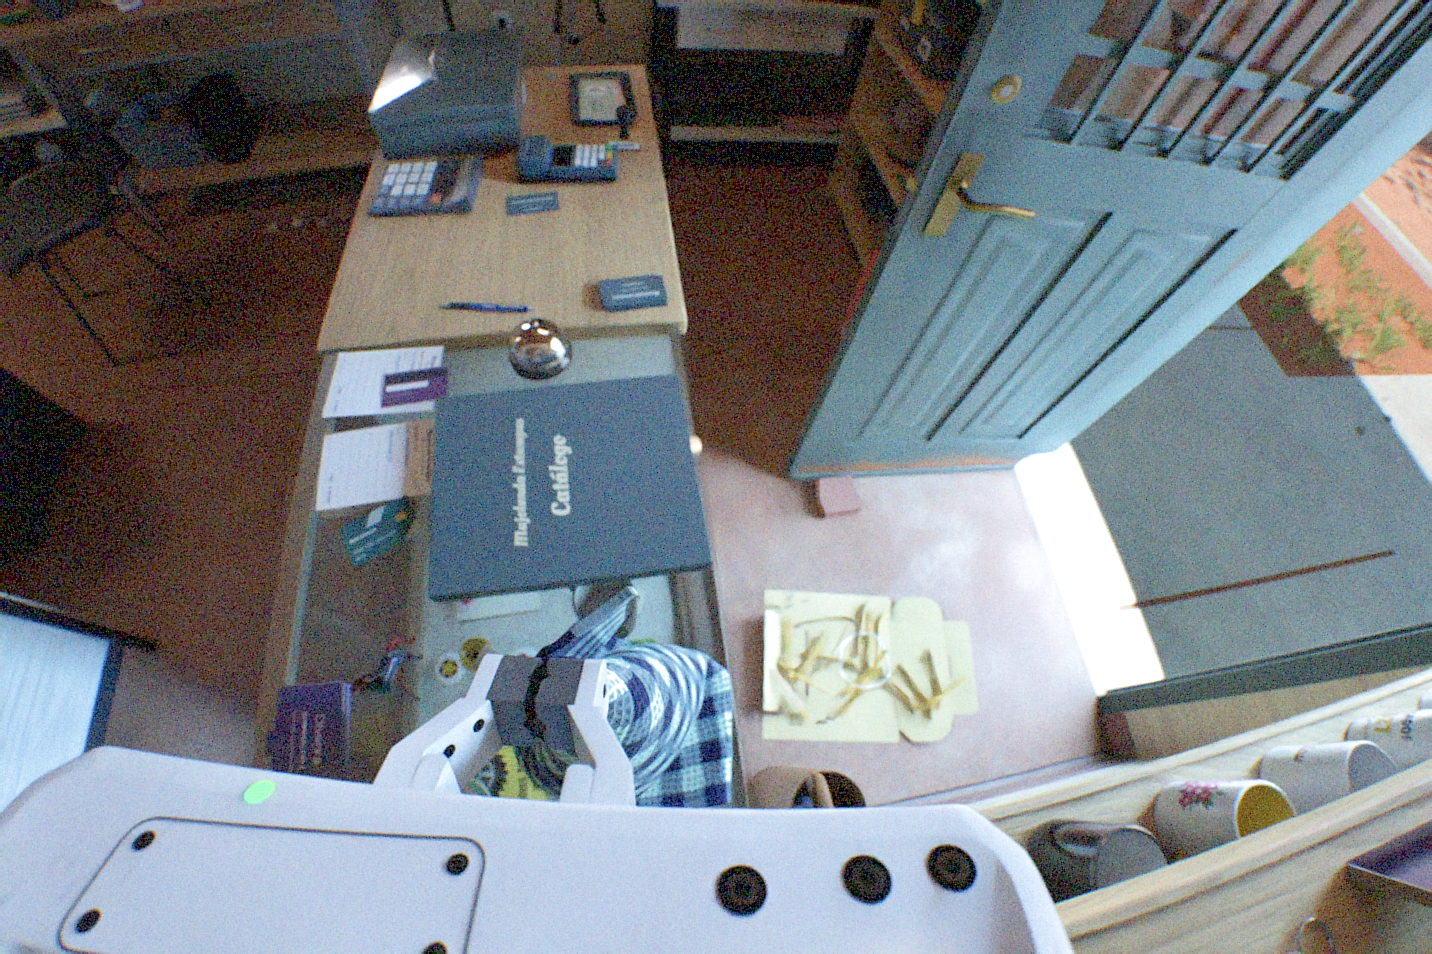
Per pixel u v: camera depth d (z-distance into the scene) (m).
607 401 0.666
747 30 1.844
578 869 0.085
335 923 0.074
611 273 0.796
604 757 0.113
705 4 1.725
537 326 0.675
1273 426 2.041
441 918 0.076
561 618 0.958
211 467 1.628
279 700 0.494
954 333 1.166
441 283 0.769
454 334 0.729
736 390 1.887
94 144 1.351
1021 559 1.681
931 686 1.464
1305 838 0.228
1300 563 1.750
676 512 0.609
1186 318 1.223
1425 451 2.079
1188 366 2.146
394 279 0.769
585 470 0.624
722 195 2.360
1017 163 0.785
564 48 2.280
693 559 0.586
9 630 0.989
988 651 1.544
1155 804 0.492
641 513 0.605
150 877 0.076
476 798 0.096
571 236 0.827
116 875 0.076
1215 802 0.427
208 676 1.354
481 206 0.850
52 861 0.076
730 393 1.880
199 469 1.622
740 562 1.618
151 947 0.067
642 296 0.764
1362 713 0.542
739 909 0.079
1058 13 0.586
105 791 0.088
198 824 0.085
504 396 0.660
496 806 0.095
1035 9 0.583
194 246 2.068
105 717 1.179
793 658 1.502
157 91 2.028
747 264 2.169
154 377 1.765
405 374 0.692
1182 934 0.215
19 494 1.393
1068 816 0.485
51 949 0.065
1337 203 0.904
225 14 1.479
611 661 0.227
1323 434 2.053
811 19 1.824
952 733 1.436
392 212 0.819
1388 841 0.232
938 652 1.501
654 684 0.250
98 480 1.575
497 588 0.558
